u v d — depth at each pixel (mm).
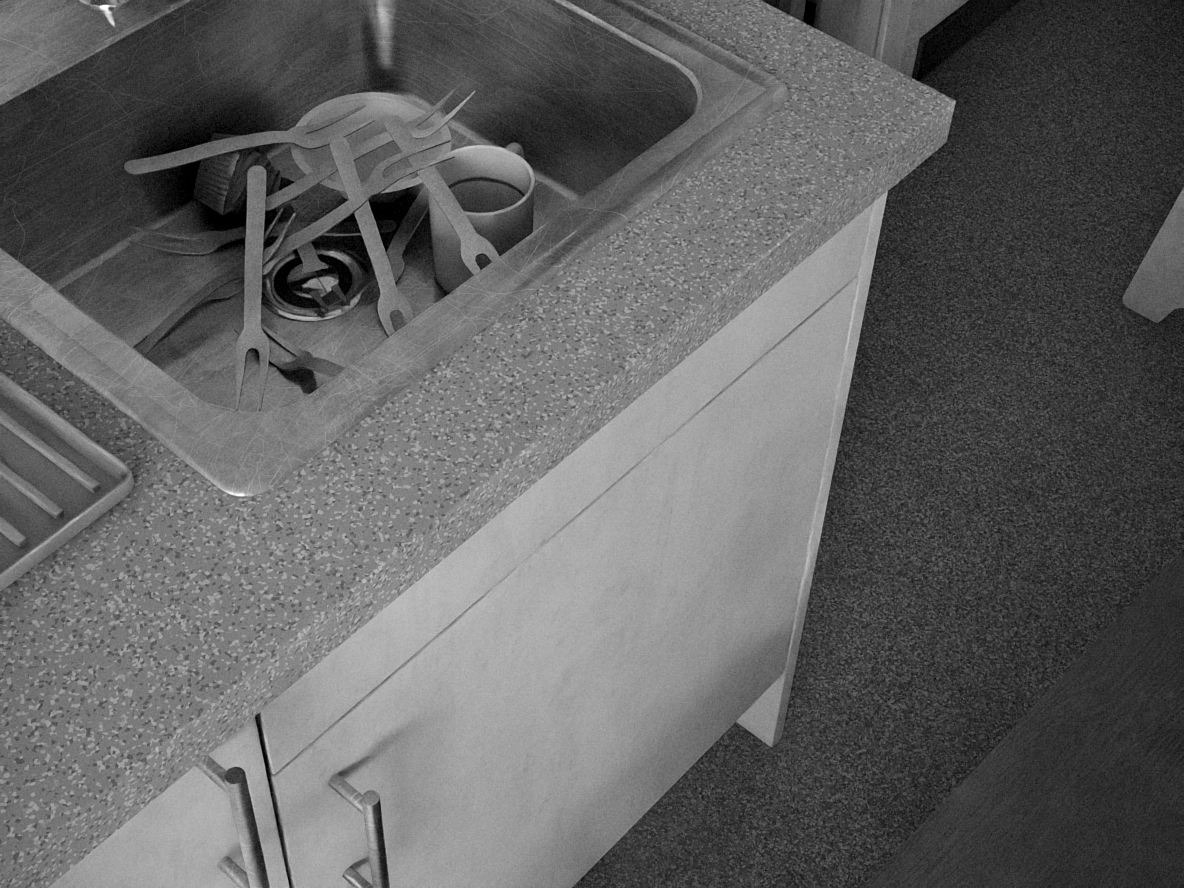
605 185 1258
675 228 1234
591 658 1467
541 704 1436
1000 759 1506
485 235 1366
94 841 953
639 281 1199
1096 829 1465
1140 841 1459
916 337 2459
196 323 1401
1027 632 2138
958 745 2032
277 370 1370
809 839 1949
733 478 1501
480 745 1385
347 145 1442
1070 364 2433
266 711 1104
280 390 1357
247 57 1467
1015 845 1453
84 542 1042
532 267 1200
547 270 1198
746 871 1922
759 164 1281
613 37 1383
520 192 1416
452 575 1200
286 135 1461
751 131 1305
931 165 2701
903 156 1314
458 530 1085
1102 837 1460
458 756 1364
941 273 2545
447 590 1206
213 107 1465
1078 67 2869
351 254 1455
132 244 1458
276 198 1422
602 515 1336
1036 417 2367
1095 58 2886
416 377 1134
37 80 1321
